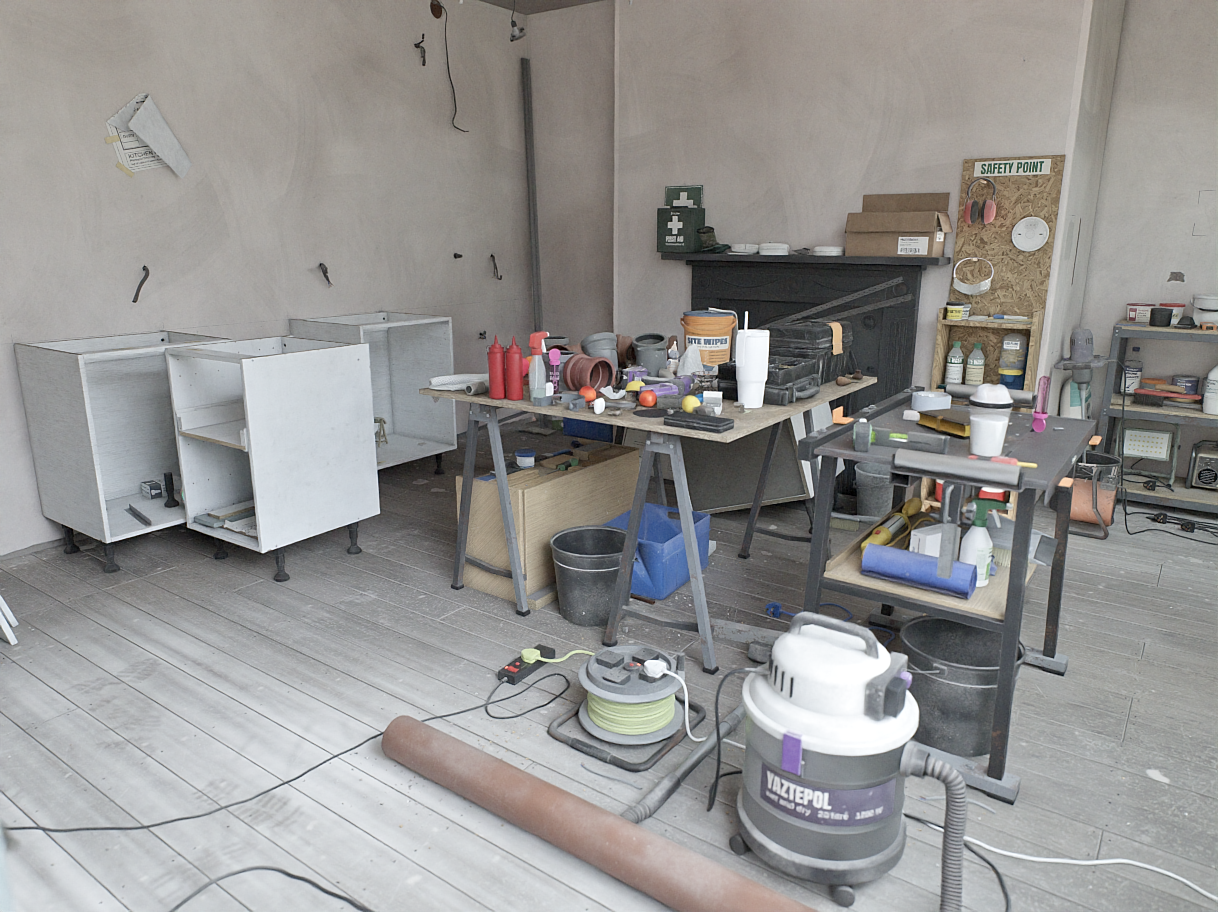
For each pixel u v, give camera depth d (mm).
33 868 1775
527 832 1887
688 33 4371
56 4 3307
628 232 4825
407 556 3502
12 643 2734
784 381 2712
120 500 3677
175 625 2879
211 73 3833
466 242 5260
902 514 2521
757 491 3395
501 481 2896
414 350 4682
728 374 2784
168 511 3533
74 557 3482
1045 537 2457
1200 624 2906
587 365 2807
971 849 1827
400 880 1745
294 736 2245
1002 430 1999
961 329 3867
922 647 2354
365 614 2966
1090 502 3726
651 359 2998
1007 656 1951
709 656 2557
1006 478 1746
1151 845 1851
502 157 5405
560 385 2938
